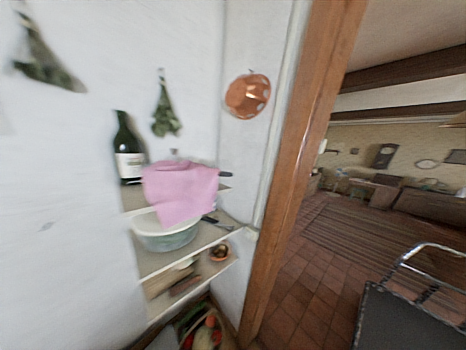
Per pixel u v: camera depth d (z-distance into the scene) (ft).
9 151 1.059
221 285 3.143
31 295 1.429
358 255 5.595
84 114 1.240
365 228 7.579
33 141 1.114
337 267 4.980
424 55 3.101
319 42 1.016
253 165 1.777
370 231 7.328
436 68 3.021
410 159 9.611
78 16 1.052
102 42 1.168
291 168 1.355
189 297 3.298
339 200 11.514
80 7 1.045
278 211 1.557
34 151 1.134
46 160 1.190
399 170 10.072
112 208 1.633
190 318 2.953
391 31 2.605
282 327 3.237
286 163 1.380
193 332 2.940
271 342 2.979
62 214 1.371
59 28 1.018
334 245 6.079
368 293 3.435
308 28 1.051
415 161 9.467
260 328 3.193
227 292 2.979
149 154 1.691
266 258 1.837
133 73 1.355
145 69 1.401
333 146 12.787
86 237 1.565
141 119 1.521
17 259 1.279
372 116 7.430
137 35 1.285
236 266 2.518
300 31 1.134
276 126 1.417
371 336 2.641
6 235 1.189
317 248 5.853
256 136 1.659
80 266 1.624
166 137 1.750
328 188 13.705
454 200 7.949
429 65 3.077
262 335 3.078
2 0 0.861
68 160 1.273
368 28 2.575
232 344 2.910
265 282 2.008
